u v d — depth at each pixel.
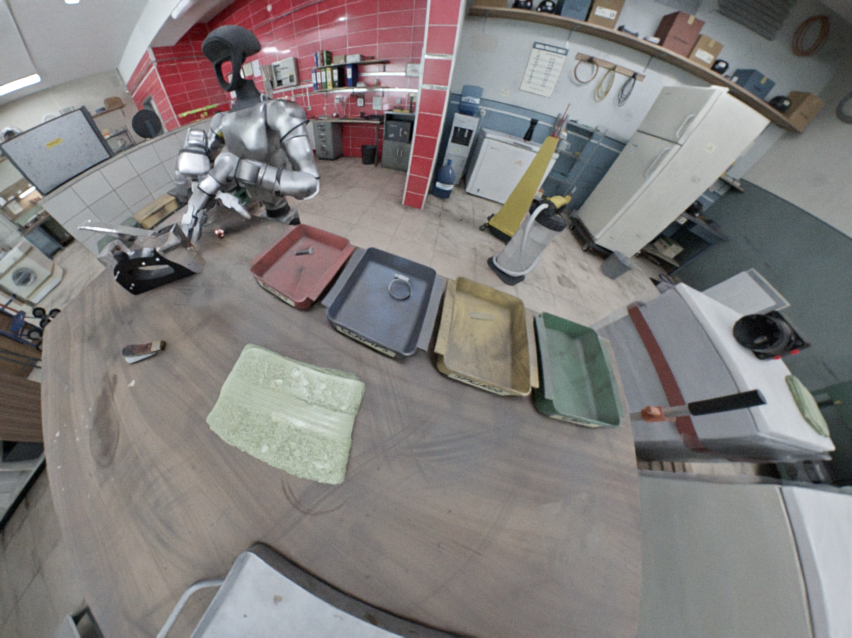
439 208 1.975
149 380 0.202
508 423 0.149
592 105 0.981
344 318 0.266
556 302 1.056
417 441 0.158
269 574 0.072
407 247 1.571
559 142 1.465
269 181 0.369
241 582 0.063
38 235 1.843
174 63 2.122
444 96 1.096
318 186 0.422
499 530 0.080
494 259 1.339
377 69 2.034
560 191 1.805
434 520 0.101
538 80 1.186
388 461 0.148
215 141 0.468
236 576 0.065
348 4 1.465
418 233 1.689
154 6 1.063
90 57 1.354
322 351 0.240
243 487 0.130
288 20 1.833
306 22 1.801
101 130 2.427
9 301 0.954
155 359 0.226
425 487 0.125
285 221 0.631
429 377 0.204
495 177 1.851
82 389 0.172
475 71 1.506
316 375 0.192
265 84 2.628
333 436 0.150
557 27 0.727
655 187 0.603
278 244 0.338
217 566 0.071
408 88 2.061
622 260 1.030
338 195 2.253
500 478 0.113
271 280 0.321
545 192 1.956
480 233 1.658
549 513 0.074
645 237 0.828
